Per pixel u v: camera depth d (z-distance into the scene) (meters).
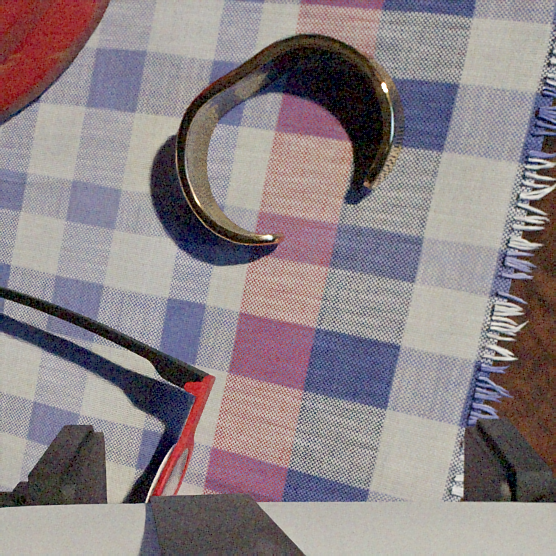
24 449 0.433
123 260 0.412
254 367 0.390
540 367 0.349
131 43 0.408
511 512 0.150
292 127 0.382
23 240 0.431
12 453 0.436
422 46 0.362
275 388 0.387
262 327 0.389
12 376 0.435
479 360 0.357
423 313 0.364
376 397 0.372
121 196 0.412
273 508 0.155
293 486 0.385
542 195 0.347
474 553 0.129
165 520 0.142
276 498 0.388
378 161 0.355
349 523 0.143
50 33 0.408
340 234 0.376
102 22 0.413
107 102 0.413
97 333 0.392
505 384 0.354
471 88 0.355
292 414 0.385
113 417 0.416
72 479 0.201
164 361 0.381
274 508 0.155
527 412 0.351
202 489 0.400
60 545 0.140
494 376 0.356
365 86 0.370
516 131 0.350
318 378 0.380
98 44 0.414
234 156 0.392
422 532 0.138
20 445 0.434
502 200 0.352
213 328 0.397
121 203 0.412
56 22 0.407
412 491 0.367
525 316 0.351
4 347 0.436
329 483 0.380
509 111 0.351
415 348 0.366
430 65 0.361
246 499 0.159
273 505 0.159
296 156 0.382
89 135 0.417
